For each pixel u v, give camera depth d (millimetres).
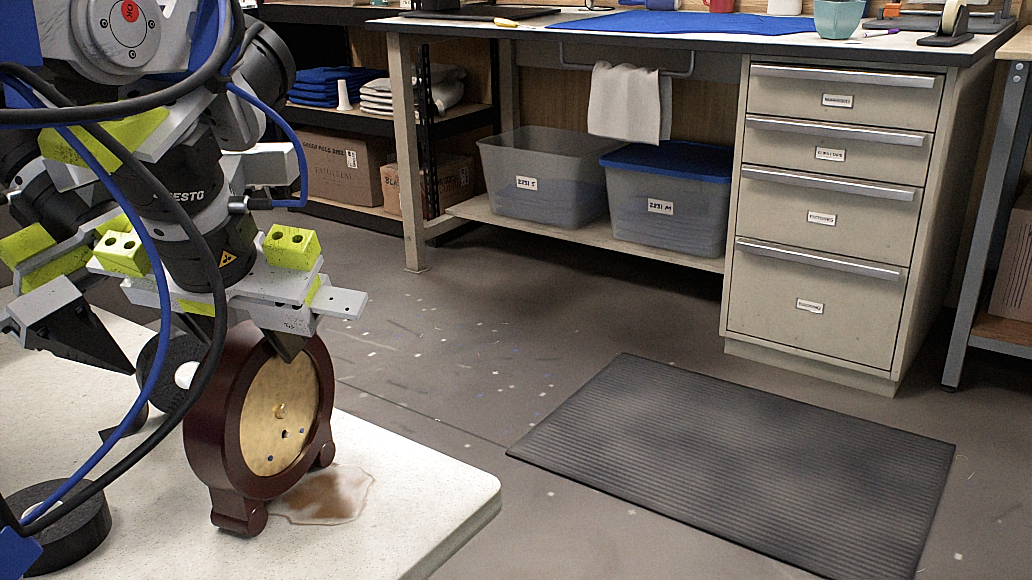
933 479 1841
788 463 1907
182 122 439
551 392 2244
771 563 1621
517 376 2329
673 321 2635
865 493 1800
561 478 1889
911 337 2138
